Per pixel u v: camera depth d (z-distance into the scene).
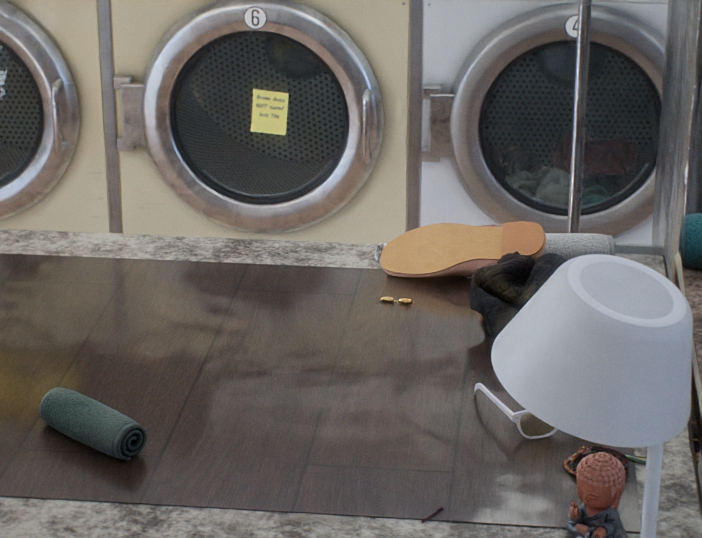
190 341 2.370
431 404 2.191
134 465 2.042
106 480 2.009
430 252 2.569
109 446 2.043
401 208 4.649
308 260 2.653
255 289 2.542
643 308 1.596
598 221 4.548
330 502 1.961
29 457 2.061
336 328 2.411
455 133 4.504
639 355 1.571
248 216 4.650
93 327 2.415
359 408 2.180
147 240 2.733
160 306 2.483
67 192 4.741
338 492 1.982
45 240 2.733
